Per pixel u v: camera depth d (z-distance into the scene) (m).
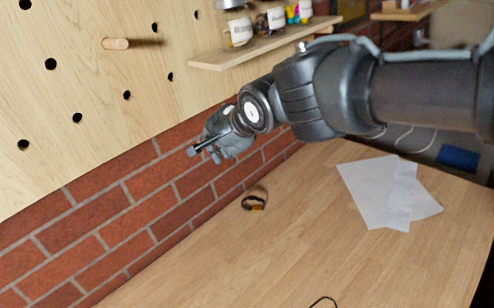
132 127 0.516
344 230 0.664
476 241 0.547
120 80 0.474
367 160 0.871
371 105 0.213
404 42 1.428
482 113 0.146
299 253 0.635
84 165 0.473
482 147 0.967
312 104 0.255
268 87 0.320
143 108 0.520
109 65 0.453
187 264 0.667
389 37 1.270
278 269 0.610
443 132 1.102
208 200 0.766
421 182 0.741
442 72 0.167
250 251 0.666
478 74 0.148
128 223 0.612
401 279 0.526
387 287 0.520
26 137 0.394
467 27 1.505
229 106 0.457
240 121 0.376
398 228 0.632
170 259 0.689
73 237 0.529
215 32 0.576
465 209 0.627
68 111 0.429
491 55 0.143
